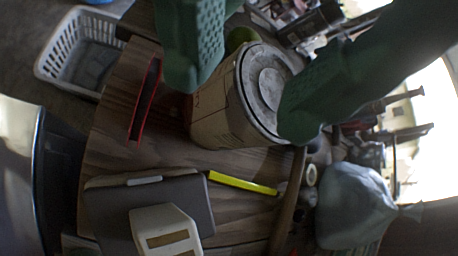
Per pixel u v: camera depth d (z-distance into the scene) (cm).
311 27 35.0
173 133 21.4
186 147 22.1
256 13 40.1
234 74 13.1
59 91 53.9
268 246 25.6
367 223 26.1
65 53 51.1
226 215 23.3
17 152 7.6
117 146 16.6
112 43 70.2
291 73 18.7
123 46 80.4
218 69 16.4
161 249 7.0
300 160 31.6
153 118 20.1
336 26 243.6
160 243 7.1
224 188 24.2
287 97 6.9
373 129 99.5
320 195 36.1
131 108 18.5
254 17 38.7
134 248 9.4
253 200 27.0
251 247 24.5
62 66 52.3
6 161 5.8
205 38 5.4
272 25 43.6
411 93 19.5
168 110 21.5
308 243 35.2
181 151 21.5
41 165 11.6
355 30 217.2
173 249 7.4
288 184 30.7
